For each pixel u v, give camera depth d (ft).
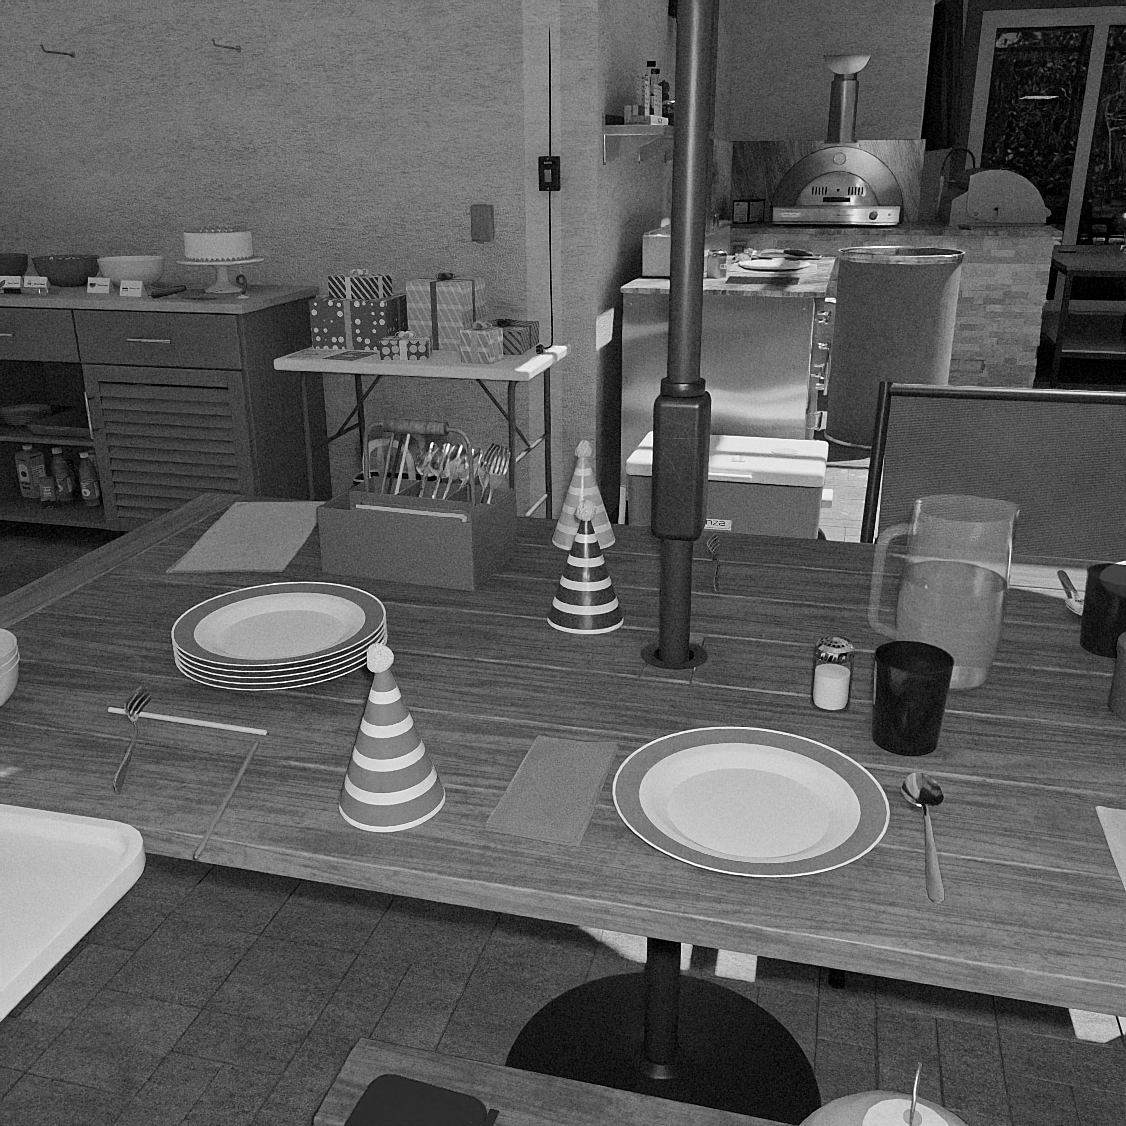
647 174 14.637
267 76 12.446
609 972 6.236
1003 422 6.659
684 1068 5.216
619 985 5.895
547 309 12.533
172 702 4.167
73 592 5.233
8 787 3.606
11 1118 5.312
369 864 3.207
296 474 12.888
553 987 6.128
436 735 3.916
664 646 4.477
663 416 4.106
